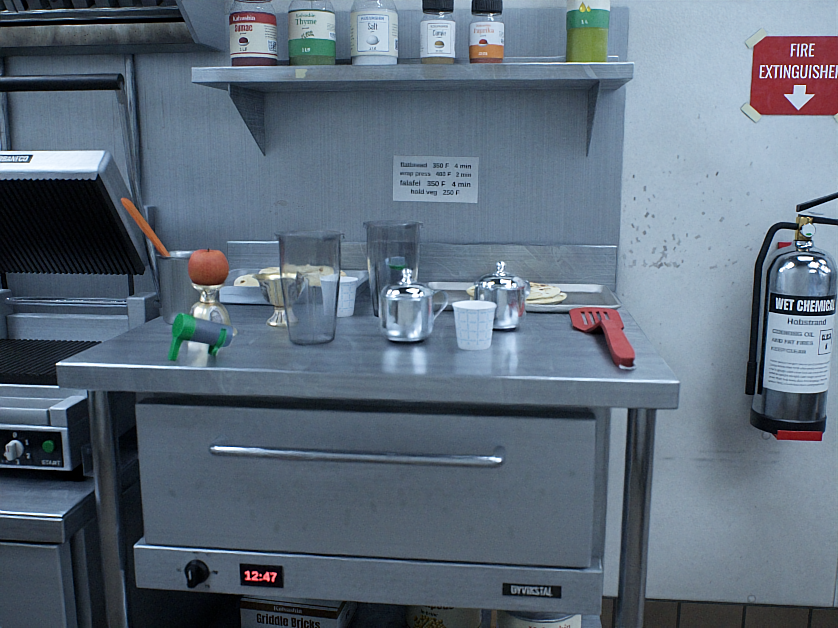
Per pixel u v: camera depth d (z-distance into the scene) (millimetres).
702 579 1969
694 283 1842
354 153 1867
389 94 1835
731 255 1822
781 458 1894
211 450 1162
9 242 1646
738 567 1953
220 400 1229
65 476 1399
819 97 1740
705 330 1859
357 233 1901
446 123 1833
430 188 1862
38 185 1507
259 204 1913
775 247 1809
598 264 1808
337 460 1140
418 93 1828
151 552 1255
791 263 1666
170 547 1253
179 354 1239
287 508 1217
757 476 1908
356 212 1892
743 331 1850
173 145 1909
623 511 1181
